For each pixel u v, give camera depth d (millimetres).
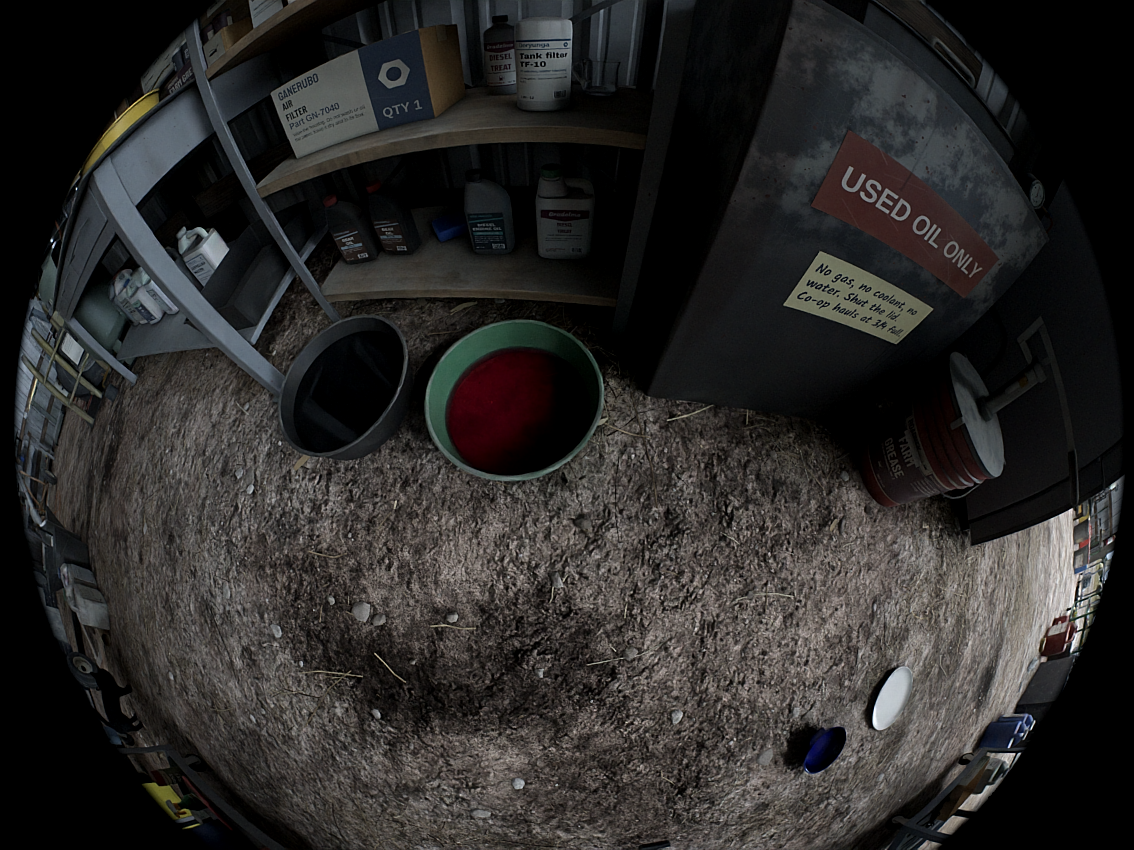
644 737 497
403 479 696
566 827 391
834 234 309
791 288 417
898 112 118
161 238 627
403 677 531
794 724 478
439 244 796
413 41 254
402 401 704
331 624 558
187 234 456
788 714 492
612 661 567
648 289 810
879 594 590
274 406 756
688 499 696
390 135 394
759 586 621
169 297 319
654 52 416
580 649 576
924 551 623
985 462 327
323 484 681
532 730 503
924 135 119
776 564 639
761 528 671
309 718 448
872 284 354
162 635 404
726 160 294
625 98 469
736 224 345
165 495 611
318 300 747
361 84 309
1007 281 184
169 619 443
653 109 327
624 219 849
